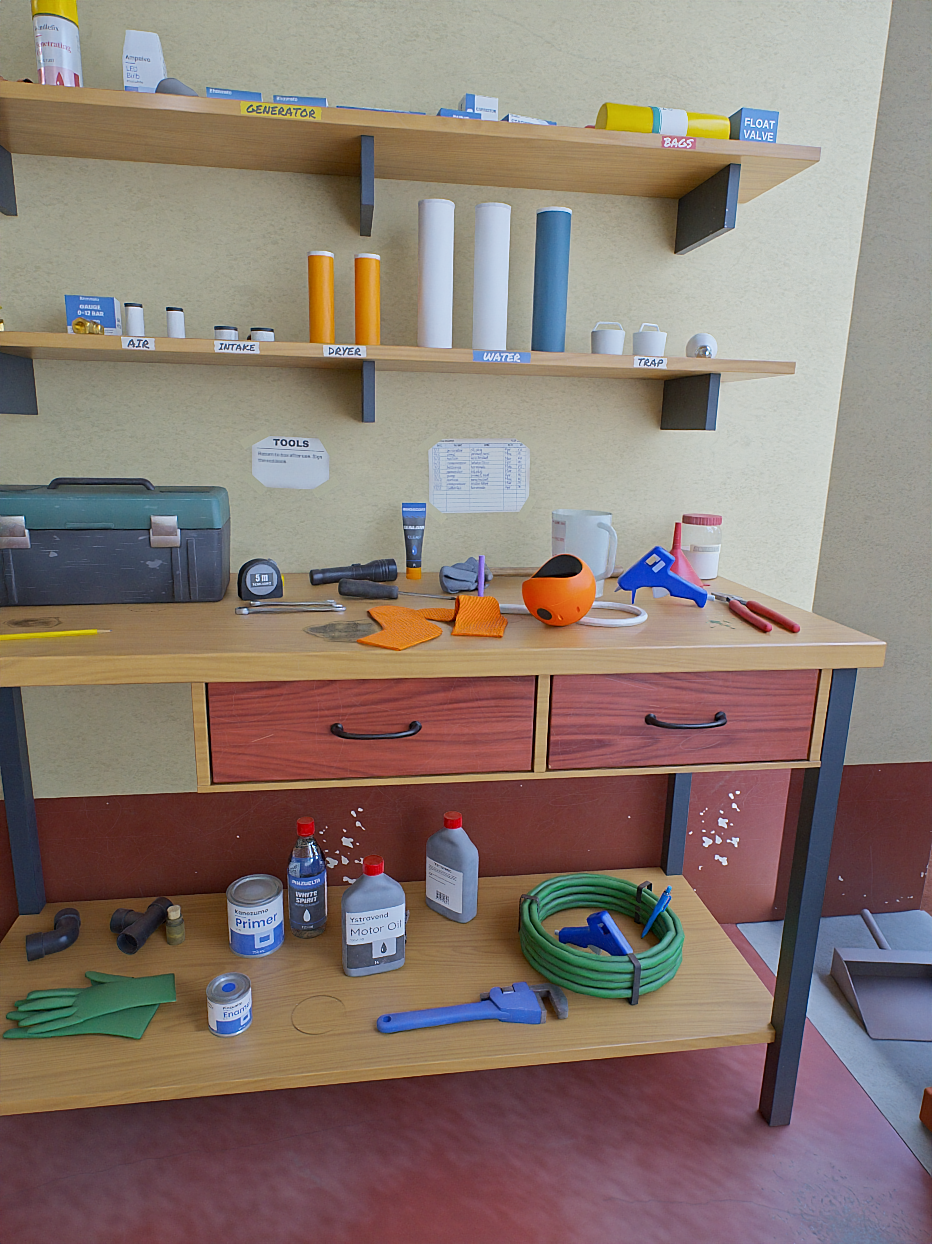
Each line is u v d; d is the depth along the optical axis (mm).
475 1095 1437
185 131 1235
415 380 1544
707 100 1497
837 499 1731
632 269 1552
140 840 1691
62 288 1419
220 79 1376
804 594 1775
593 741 1155
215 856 1724
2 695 1518
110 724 1621
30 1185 1249
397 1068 1268
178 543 1265
